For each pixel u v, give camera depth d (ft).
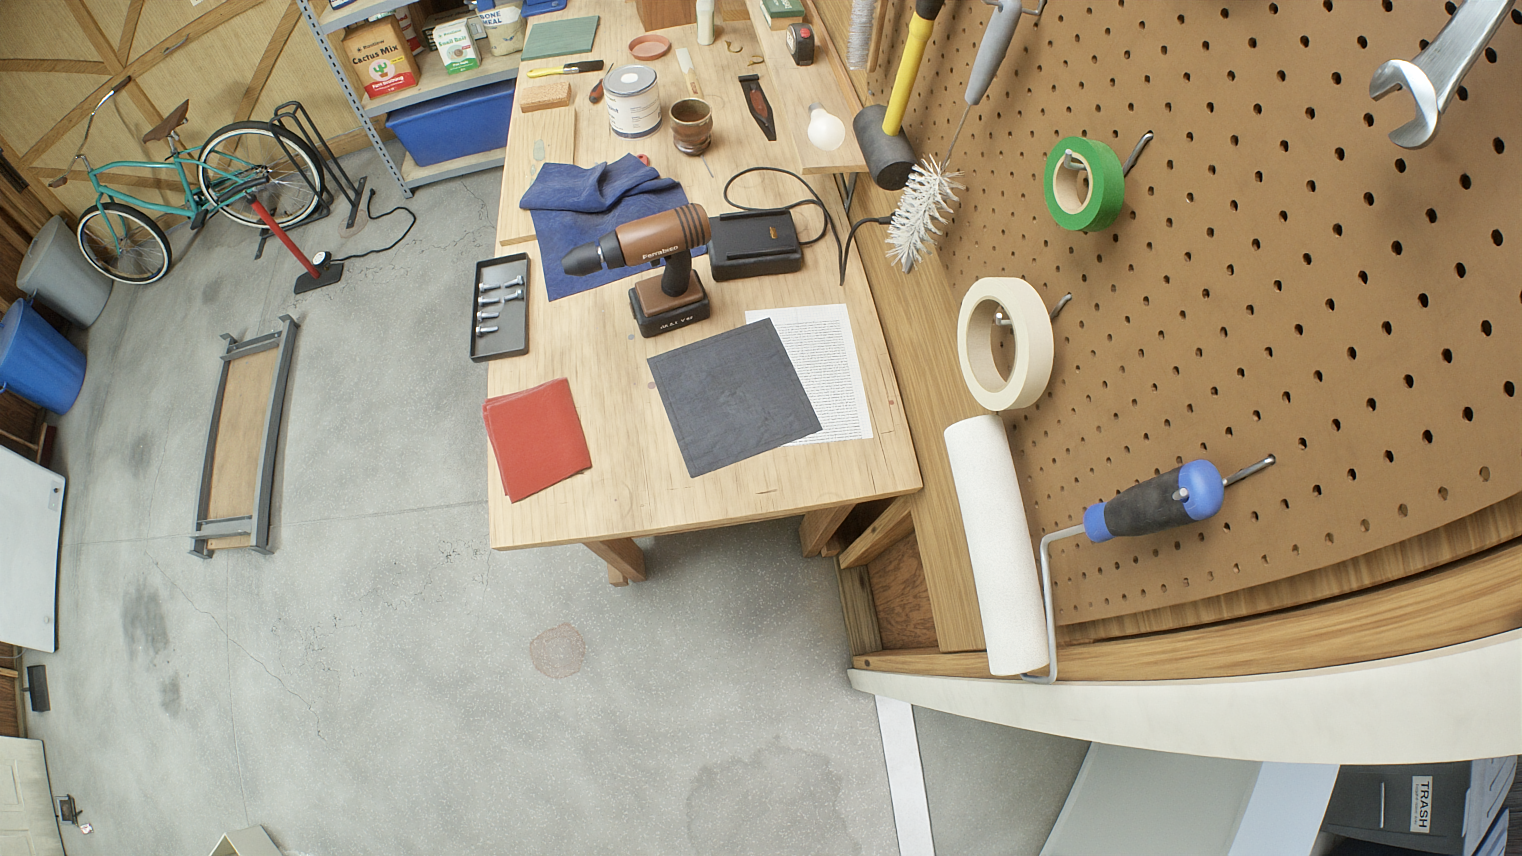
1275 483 0.779
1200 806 3.052
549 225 3.357
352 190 7.433
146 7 3.680
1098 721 1.432
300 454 5.935
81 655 4.614
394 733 4.903
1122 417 1.239
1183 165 0.879
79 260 5.911
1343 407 0.612
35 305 5.718
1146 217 1.029
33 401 5.217
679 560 5.668
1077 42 1.071
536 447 2.920
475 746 4.928
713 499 2.865
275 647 5.104
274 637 5.144
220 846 3.642
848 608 5.408
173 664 4.847
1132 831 3.616
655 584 5.579
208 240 7.228
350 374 6.318
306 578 5.420
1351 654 0.624
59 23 2.759
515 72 5.930
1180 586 1.058
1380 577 0.578
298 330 6.546
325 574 5.452
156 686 4.697
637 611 5.482
